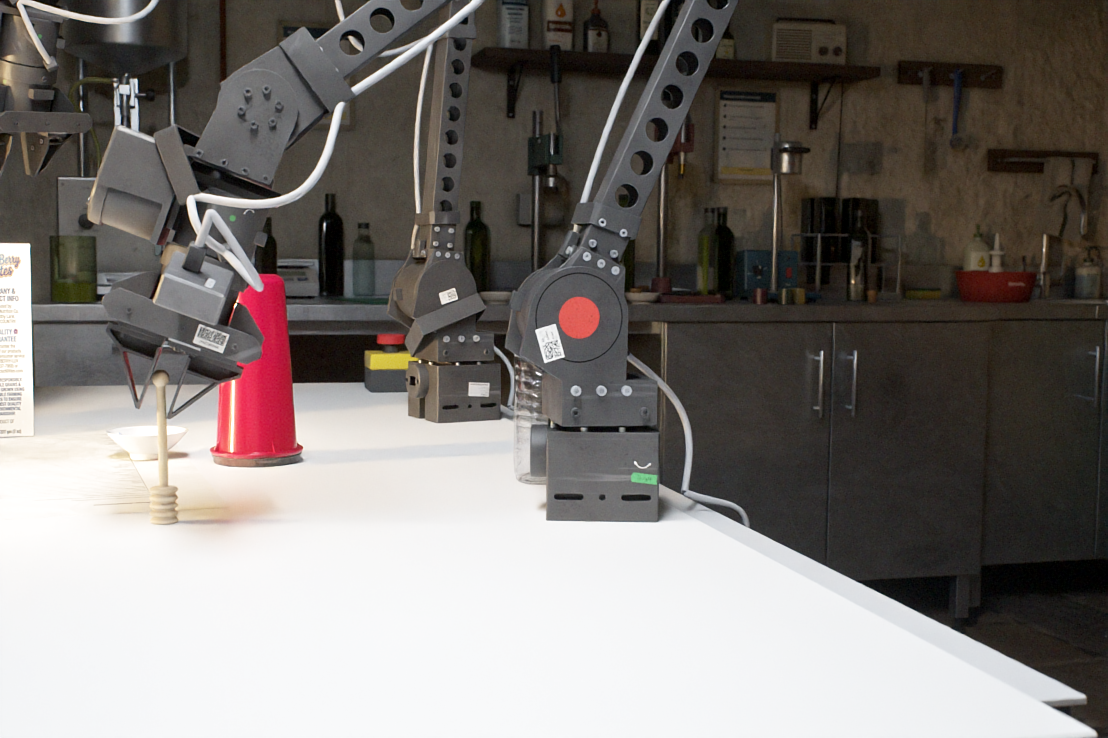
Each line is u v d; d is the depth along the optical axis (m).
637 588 0.816
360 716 0.586
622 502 1.016
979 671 0.660
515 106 3.985
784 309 3.496
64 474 1.200
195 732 0.564
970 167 4.380
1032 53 4.402
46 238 3.688
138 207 0.954
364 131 3.880
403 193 3.924
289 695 0.612
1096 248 4.399
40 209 3.678
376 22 3.862
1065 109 4.450
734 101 4.146
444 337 1.581
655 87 1.022
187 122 3.755
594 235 1.024
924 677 0.650
